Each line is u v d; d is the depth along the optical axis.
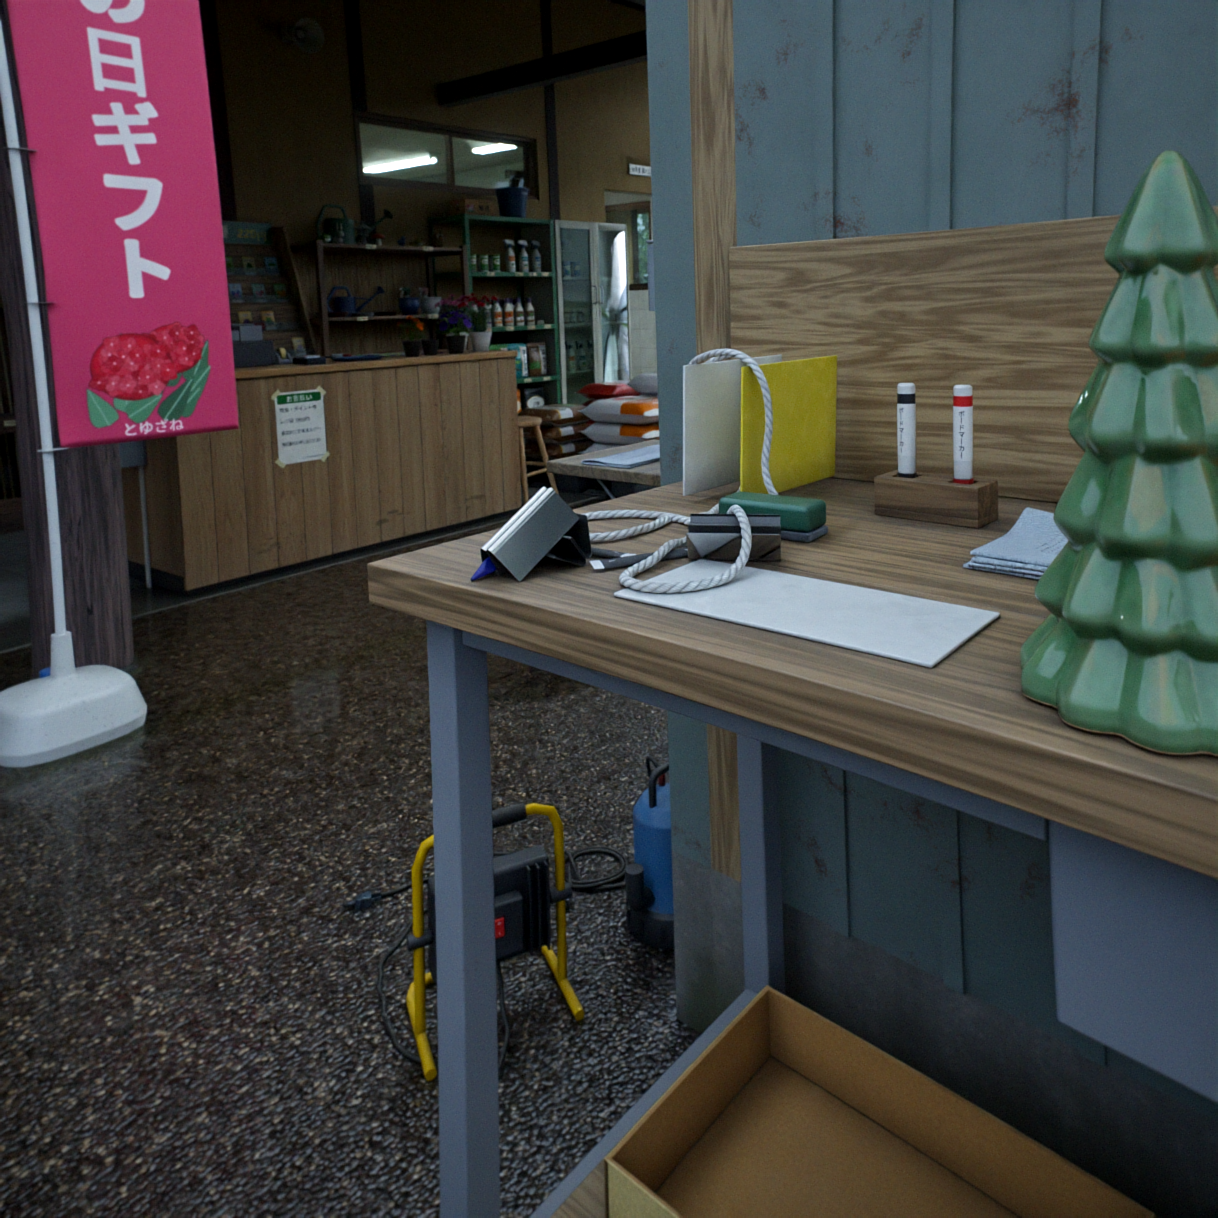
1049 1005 1.147
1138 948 0.531
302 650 3.164
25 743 2.482
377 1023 1.550
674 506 1.093
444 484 4.685
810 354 1.238
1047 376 1.052
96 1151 1.384
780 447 1.105
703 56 1.328
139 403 2.745
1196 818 0.465
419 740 2.478
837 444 1.225
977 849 1.181
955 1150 1.053
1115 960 0.539
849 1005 1.321
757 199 1.292
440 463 4.662
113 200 2.683
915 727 0.551
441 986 0.940
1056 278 1.038
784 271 1.252
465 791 0.909
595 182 8.654
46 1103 1.469
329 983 1.642
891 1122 1.099
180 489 3.763
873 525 0.978
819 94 1.212
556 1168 1.299
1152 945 0.526
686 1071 1.079
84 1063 1.531
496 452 4.923
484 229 7.718
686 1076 1.074
